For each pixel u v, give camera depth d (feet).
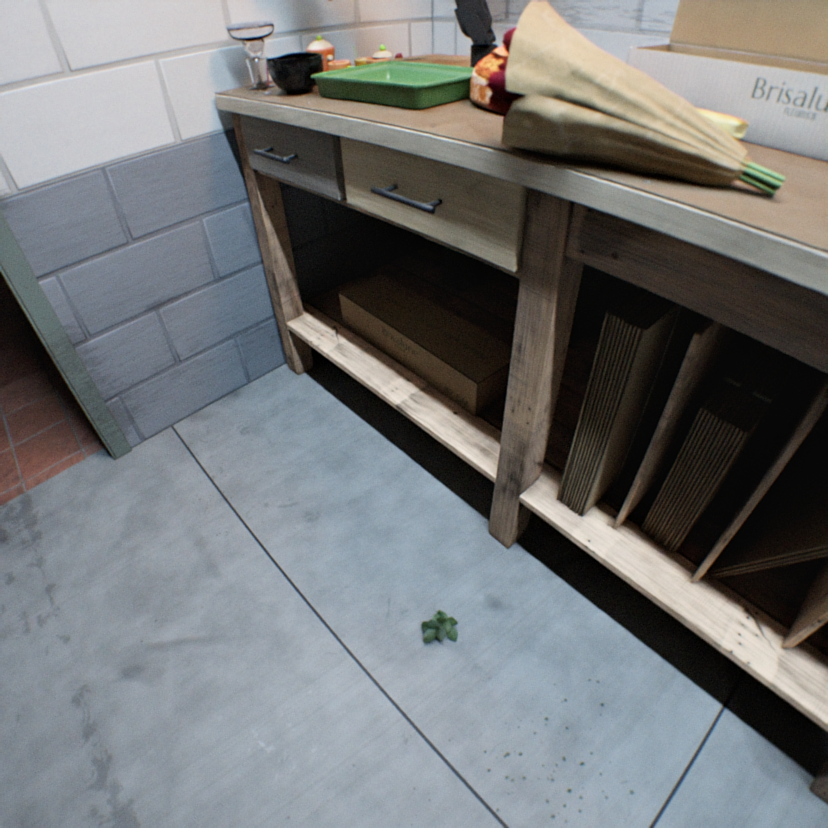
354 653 3.405
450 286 5.556
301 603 3.697
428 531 4.133
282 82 3.186
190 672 3.308
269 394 5.466
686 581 2.905
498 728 2.995
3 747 2.902
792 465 3.195
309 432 5.019
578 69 1.632
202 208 4.231
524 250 2.384
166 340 4.639
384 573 3.866
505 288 5.491
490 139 2.190
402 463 4.681
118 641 3.468
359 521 4.231
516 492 3.477
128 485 4.585
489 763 2.845
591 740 2.898
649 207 1.705
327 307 5.340
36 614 3.616
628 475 3.539
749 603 2.761
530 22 1.639
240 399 5.427
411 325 4.386
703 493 2.675
